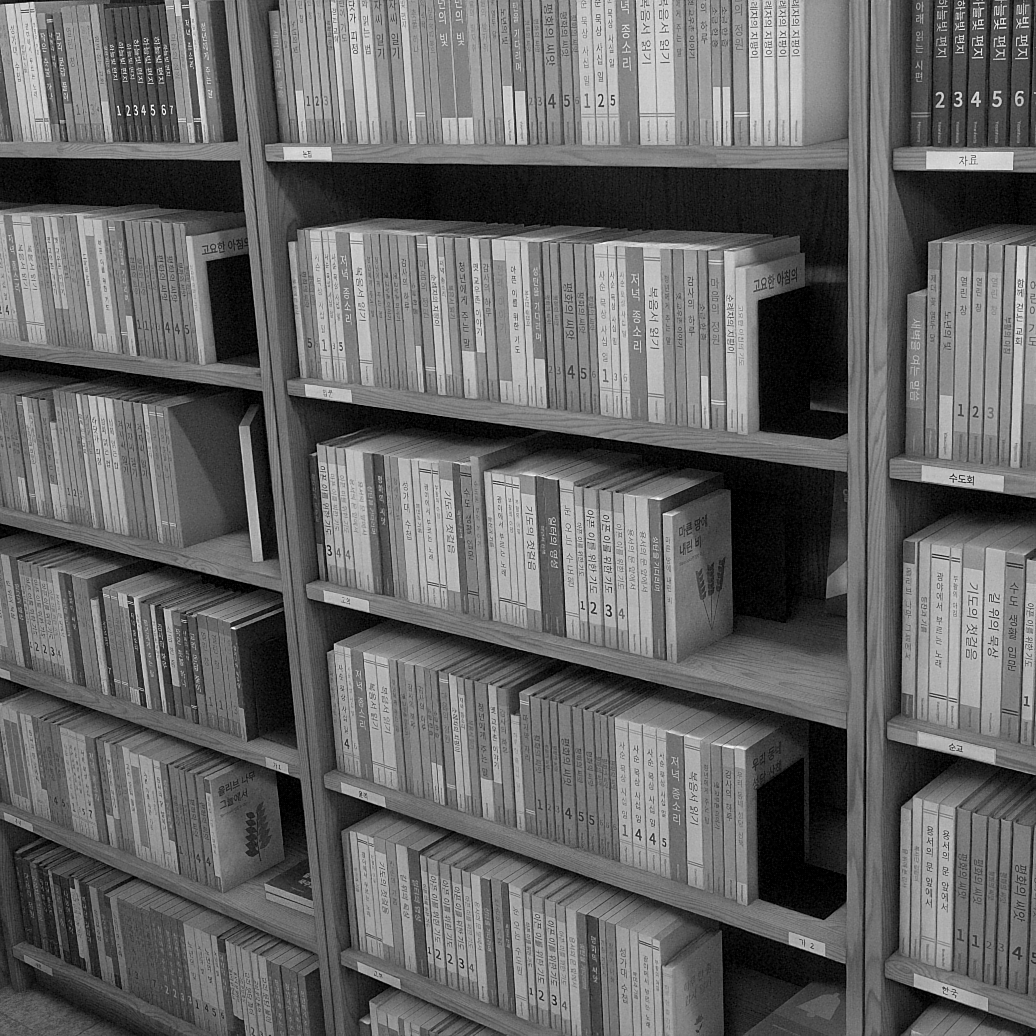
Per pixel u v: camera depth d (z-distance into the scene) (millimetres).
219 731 2694
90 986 3105
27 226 2673
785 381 1947
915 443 1781
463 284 2125
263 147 2259
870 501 1802
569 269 2014
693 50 1831
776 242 1927
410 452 2303
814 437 1879
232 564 2541
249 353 2538
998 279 1678
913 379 1763
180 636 2697
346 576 2409
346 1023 2642
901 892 1938
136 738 2912
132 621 2768
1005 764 1784
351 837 2549
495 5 1983
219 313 2484
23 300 2732
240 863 2824
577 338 2036
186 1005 2962
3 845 3207
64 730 2987
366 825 2560
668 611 2050
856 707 1881
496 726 2290
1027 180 1934
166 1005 3002
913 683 1855
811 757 2334
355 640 2472
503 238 2084
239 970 2831
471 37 2016
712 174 2197
